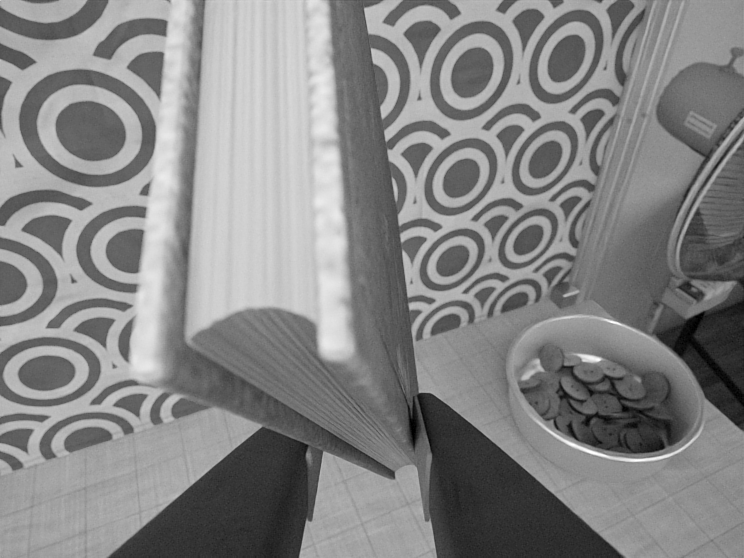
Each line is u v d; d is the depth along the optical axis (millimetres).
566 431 593
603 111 626
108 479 575
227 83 62
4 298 465
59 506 551
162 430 625
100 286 496
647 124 627
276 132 59
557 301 788
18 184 417
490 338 742
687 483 568
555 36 538
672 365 626
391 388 83
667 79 1267
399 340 131
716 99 801
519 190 646
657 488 564
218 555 73
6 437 553
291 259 52
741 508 546
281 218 54
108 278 495
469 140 571
